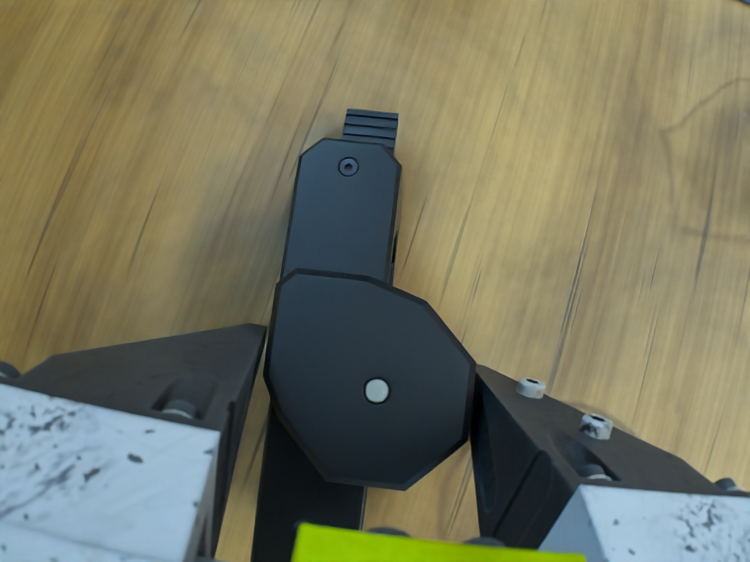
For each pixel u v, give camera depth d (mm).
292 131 194
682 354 177
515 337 180
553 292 182
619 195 186
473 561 50
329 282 123
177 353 103
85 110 199
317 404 119
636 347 178
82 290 188
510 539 98
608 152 189
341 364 120
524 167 189
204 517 70
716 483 90
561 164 189
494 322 181
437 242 186
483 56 196
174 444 68
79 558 51
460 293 183
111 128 197
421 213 188
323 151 132
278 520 126
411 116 193
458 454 175
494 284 183
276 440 129
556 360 178
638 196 186
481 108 193
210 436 71
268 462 129
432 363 119
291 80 197
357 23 200
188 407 80
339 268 128
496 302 182
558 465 87
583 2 199
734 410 173
